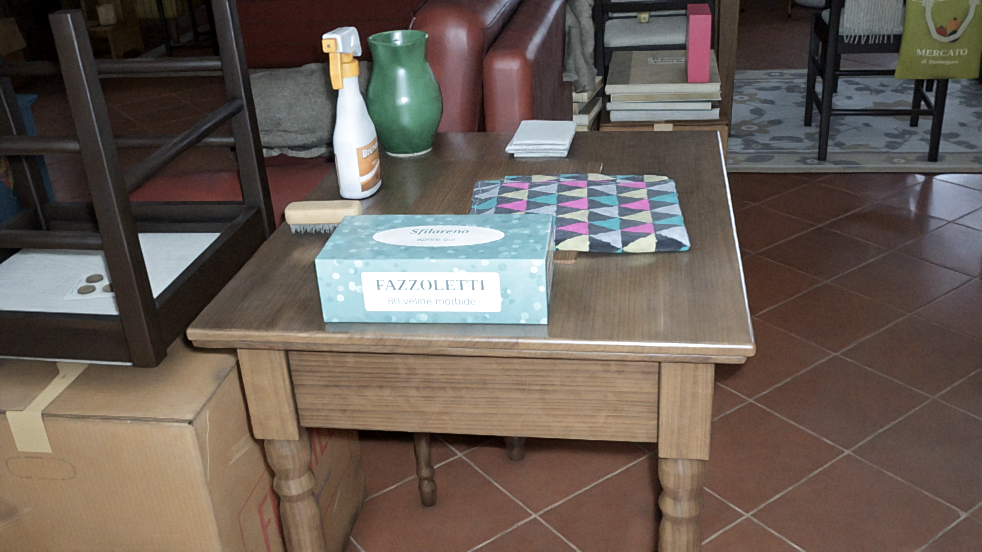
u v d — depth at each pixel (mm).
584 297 1016
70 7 6003
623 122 2583
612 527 1761
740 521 1756
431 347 974
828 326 2379
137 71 1466
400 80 1413
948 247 2748
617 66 2726
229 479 1265
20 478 1244
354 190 1308
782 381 2169
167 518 1235
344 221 1054
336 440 1691
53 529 1277
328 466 1650
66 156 4023
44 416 1194
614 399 1009
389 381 1043
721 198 1246
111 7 5503
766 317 2438
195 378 1243
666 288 1024
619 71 2673
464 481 1907
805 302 2498
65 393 1228
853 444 1945
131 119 4498
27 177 1561
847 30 3271
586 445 1992
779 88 4313
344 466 1736
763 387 2150
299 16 5149
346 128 1279
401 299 974
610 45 3340
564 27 2094
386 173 1408
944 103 3278
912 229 2875
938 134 3322
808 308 2468
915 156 3417
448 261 949
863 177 3286
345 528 1748
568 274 1068
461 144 1512
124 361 1220
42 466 1229
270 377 1055
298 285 1082
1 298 1380
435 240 992
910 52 3184
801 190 3209
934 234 2833
